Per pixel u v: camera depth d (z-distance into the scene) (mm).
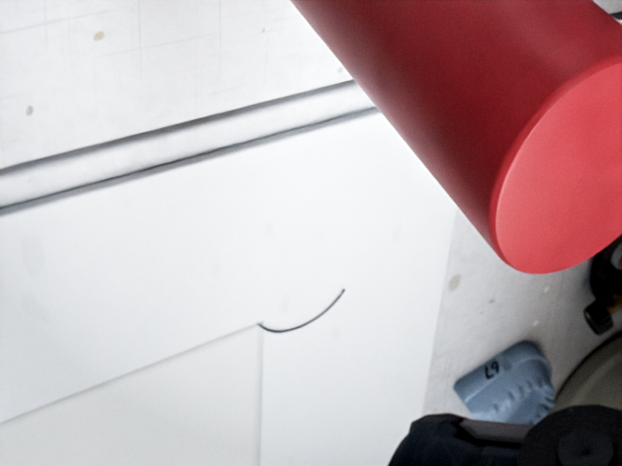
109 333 459
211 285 477
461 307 593
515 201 216
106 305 451
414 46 237
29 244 416
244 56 435
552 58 215
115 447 494
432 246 545
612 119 220
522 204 218
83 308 445
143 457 507
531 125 209
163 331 475
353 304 534
